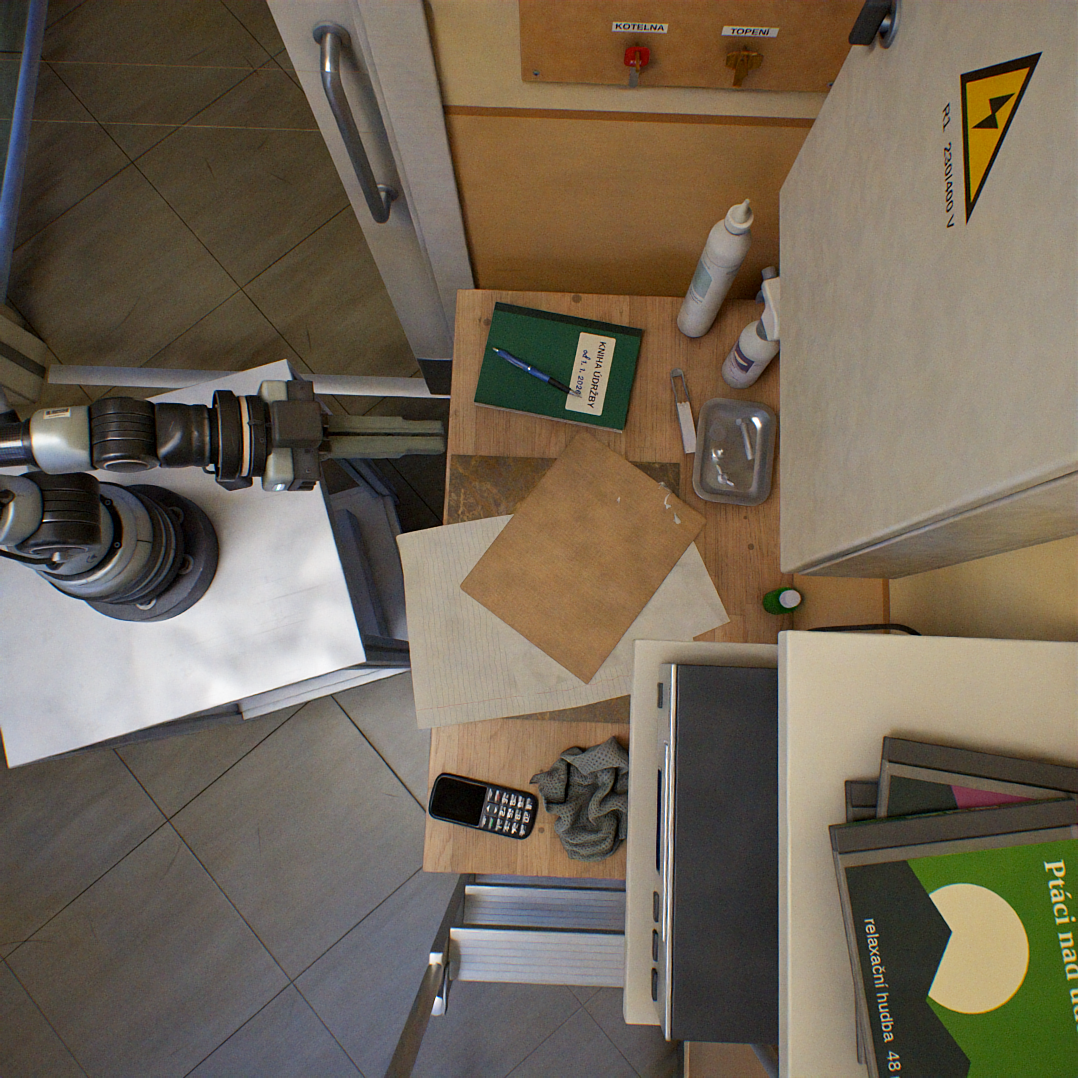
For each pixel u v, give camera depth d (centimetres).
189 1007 188.8
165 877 192.9
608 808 107.7
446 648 114.9
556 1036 187.8
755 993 60.3
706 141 96.4
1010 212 42.7
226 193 218.1
